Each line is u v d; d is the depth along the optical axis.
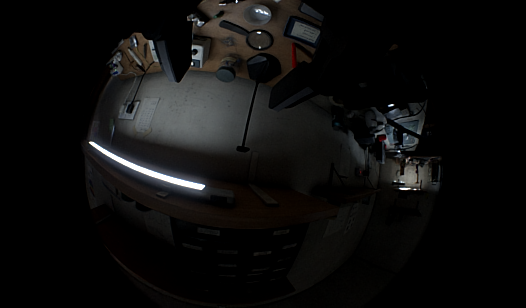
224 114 0.333
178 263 0.173
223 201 0.136
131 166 0.092
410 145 0.238
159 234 0.219
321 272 0.546
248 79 0.363
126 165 0.082
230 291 0.140
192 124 0.298
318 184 0.458
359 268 0.485
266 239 0.184
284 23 0.103
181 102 0.281
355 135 0.471
